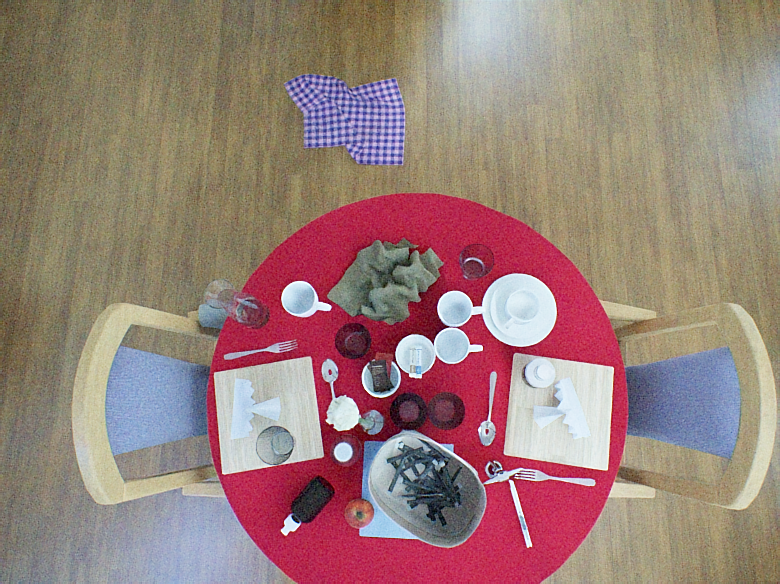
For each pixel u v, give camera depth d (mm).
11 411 2072
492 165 2260
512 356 1324
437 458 1252
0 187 2291
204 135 2324
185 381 1399
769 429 1060
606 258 2155
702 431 1191
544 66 2362
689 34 2382
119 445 1172
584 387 1291
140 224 2237
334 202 2239
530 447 1263
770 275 2124
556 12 2424
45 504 1990
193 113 2350
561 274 1369
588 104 2315
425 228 1406
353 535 1239
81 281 2186
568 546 1222
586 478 1255
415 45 2402
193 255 2200
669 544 1909
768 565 1885
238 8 2470
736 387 1129
